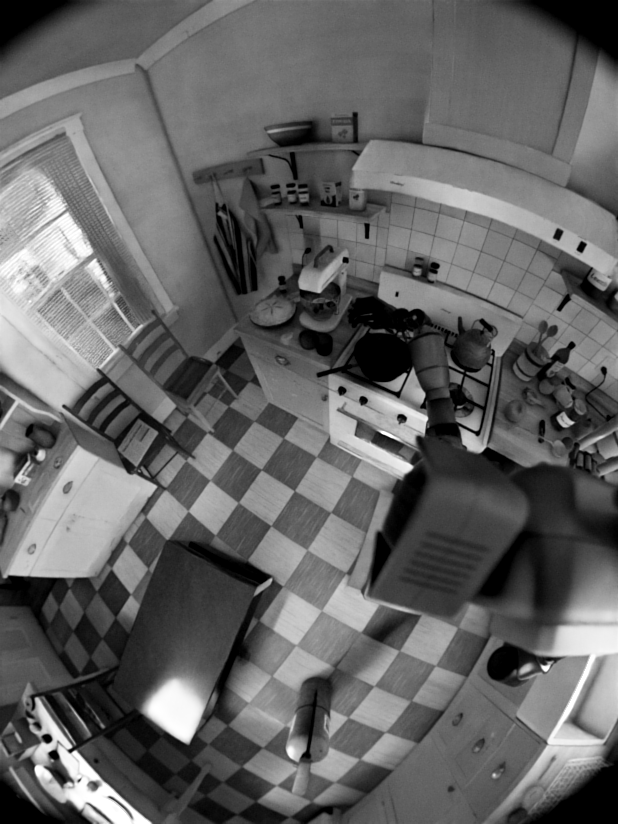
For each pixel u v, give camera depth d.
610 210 0.284
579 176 0.291
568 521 0.179
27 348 0.910
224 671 1.007
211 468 1.879
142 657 0.852
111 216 0.970
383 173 0.464
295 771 0.635
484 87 0.193
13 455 0.977
